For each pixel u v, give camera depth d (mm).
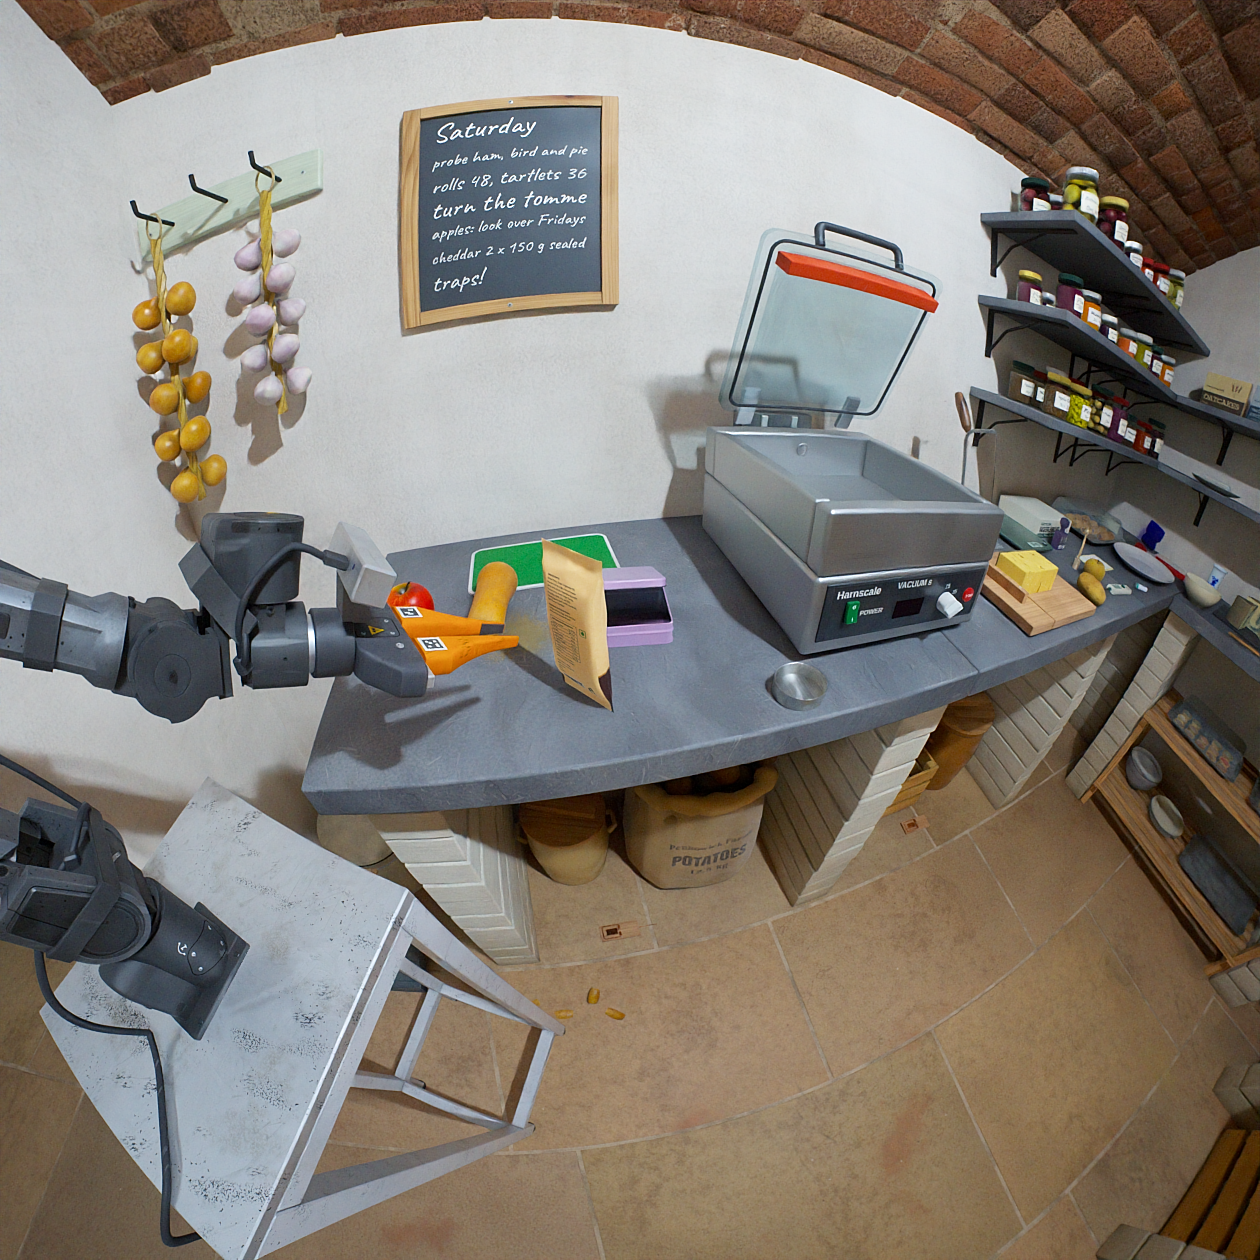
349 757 439
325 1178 128
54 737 269
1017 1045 581
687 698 524
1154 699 888
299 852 302
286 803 911
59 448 278
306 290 509
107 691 388
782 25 315
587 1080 707
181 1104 99
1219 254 423
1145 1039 432
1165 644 820
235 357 523
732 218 604
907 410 886
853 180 558
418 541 837
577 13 298
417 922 303
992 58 273
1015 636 605
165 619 165
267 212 352
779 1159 505
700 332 730
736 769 1001
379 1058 667
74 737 304
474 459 779
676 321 712
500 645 391
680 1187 469
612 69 385
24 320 177
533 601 683
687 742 473
